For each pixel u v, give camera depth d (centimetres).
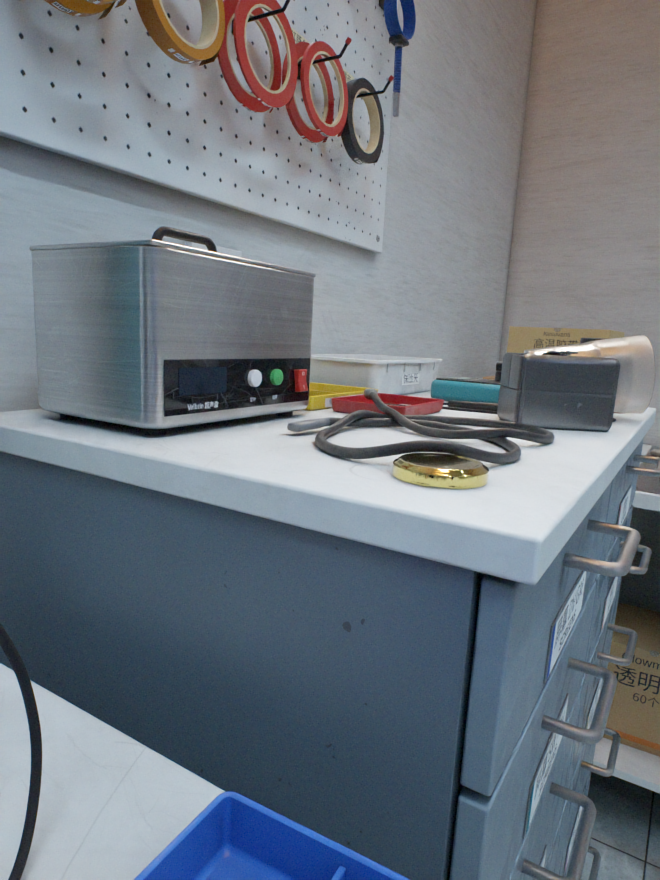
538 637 33.3
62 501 42.5
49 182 51.4
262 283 48.4
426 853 30.4
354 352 100.7
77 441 39.9
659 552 158.0
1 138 47.5
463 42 119.5
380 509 28.3
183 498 36.0
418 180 111.6
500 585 26.6
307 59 69.2
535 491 32.4
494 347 167.2
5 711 33.5
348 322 97.6
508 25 139.4
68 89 50.2
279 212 76.2
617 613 135.1
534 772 39.9
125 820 26.6
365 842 32.4
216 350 45.0
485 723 27.9
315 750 33.3
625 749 122.6
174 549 37.0
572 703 54.5
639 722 121.8
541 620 33.3
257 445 41.4
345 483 32.0
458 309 139.1
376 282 103.6
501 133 146.2
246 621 34.7
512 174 158.2
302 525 30.9
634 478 80.8
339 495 29.6
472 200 136.4
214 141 65.0
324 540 30.9
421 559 28.1
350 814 32.7
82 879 23.7
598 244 154.9
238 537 34.1
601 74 149.0
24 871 23.9
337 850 22.2
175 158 60.8
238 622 35.0
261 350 49.6
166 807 27.4
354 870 21.9
